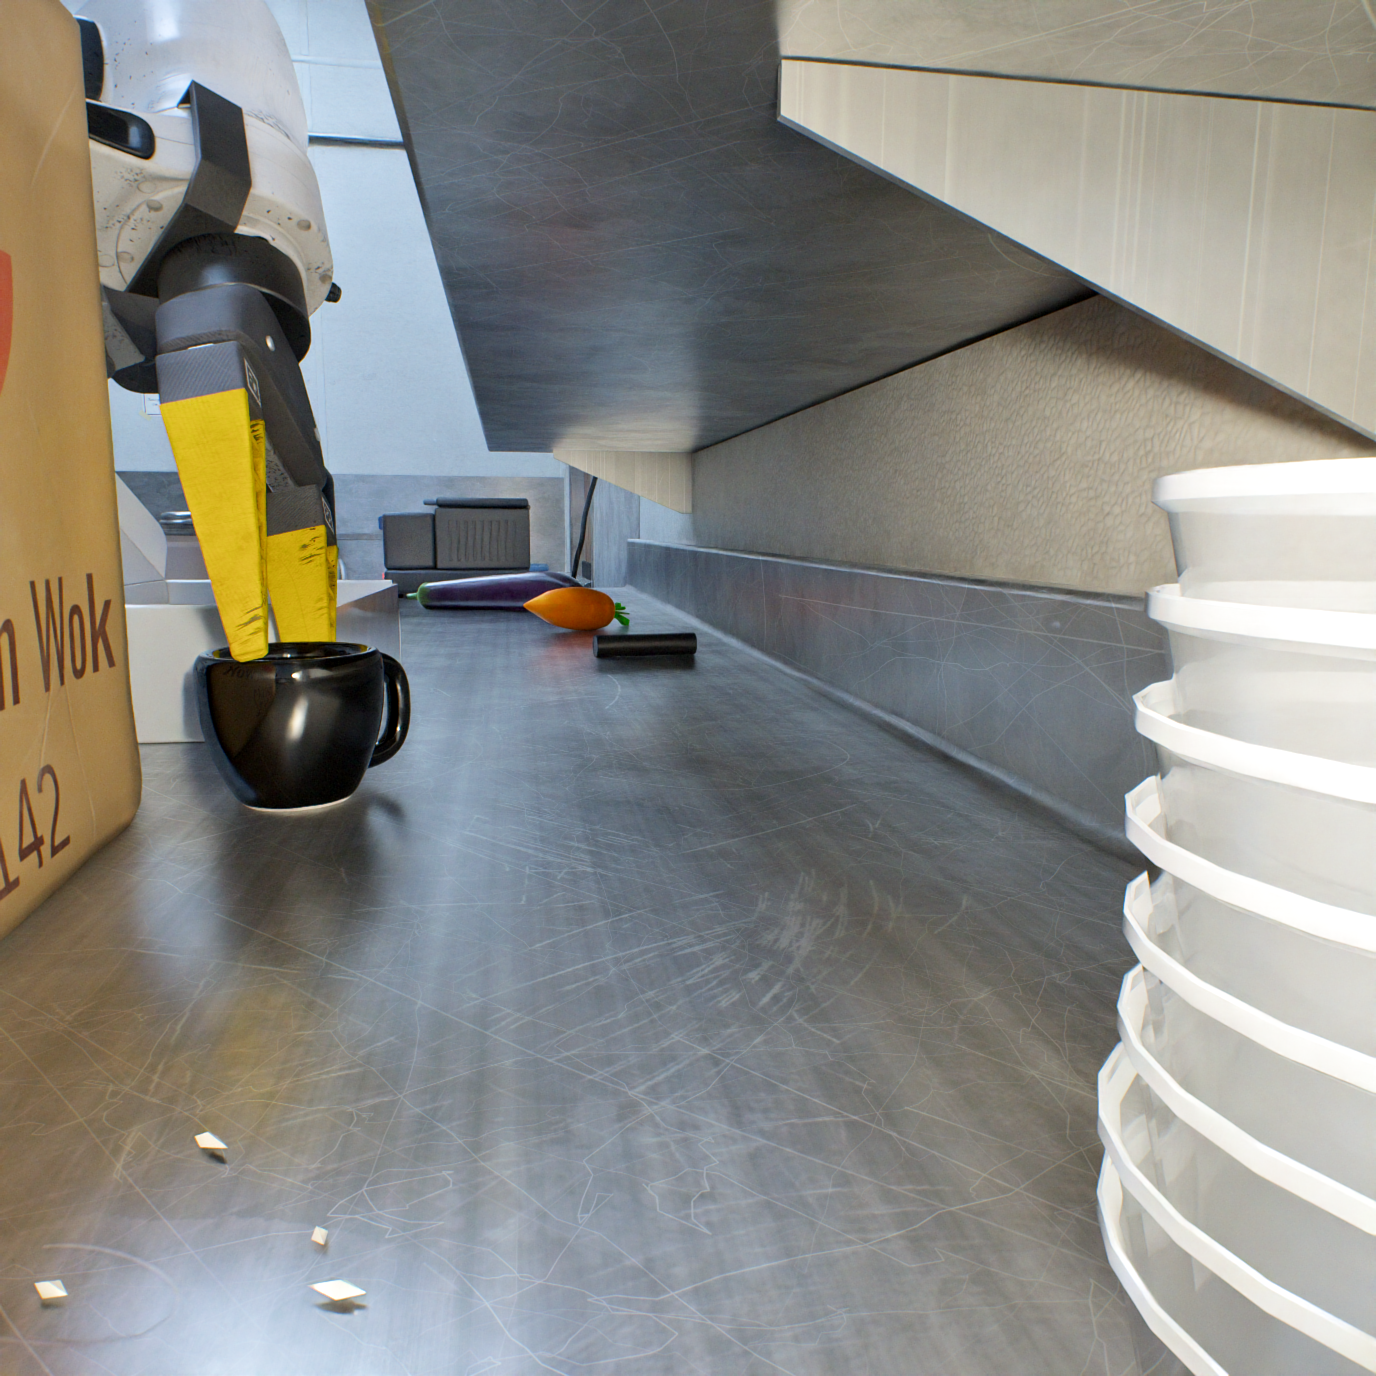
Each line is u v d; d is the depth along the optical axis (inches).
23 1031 8.05
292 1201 6.05
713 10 7.19
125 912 10.52
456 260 14.04
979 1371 4.86
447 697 23.78
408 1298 5.30
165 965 9.27
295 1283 5.40
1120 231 8.57
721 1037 8.03
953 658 17.71
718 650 33.17
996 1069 7.58
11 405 10.25
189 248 16.48
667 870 11.92
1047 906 10.86
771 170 10.41
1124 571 14.99
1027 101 8.27
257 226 16.92
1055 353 16.75
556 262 14.11
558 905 10.80
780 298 16.23
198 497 13.79
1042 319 17.13
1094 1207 6.05
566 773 16.56
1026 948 9.77
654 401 29.72
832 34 7.53
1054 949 9.75
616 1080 7.40
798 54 7.85
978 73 8.16
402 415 153.93
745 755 17.95
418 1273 5.48
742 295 16.04
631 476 49.33
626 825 13.70
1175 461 13.79
